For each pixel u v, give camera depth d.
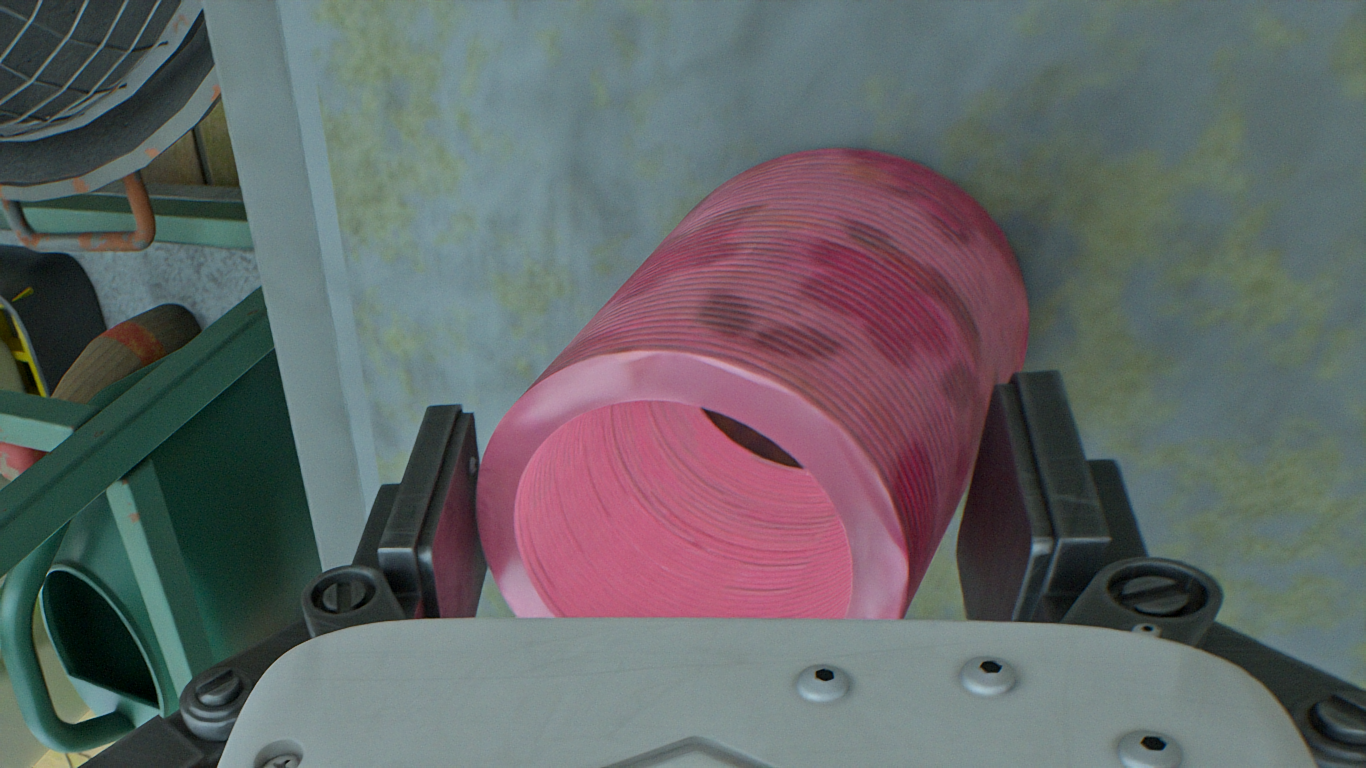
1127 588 0.129
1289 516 0.182
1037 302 0.182
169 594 0.647
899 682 0.107
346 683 0.124
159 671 0.778
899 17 0.168
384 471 0.286
